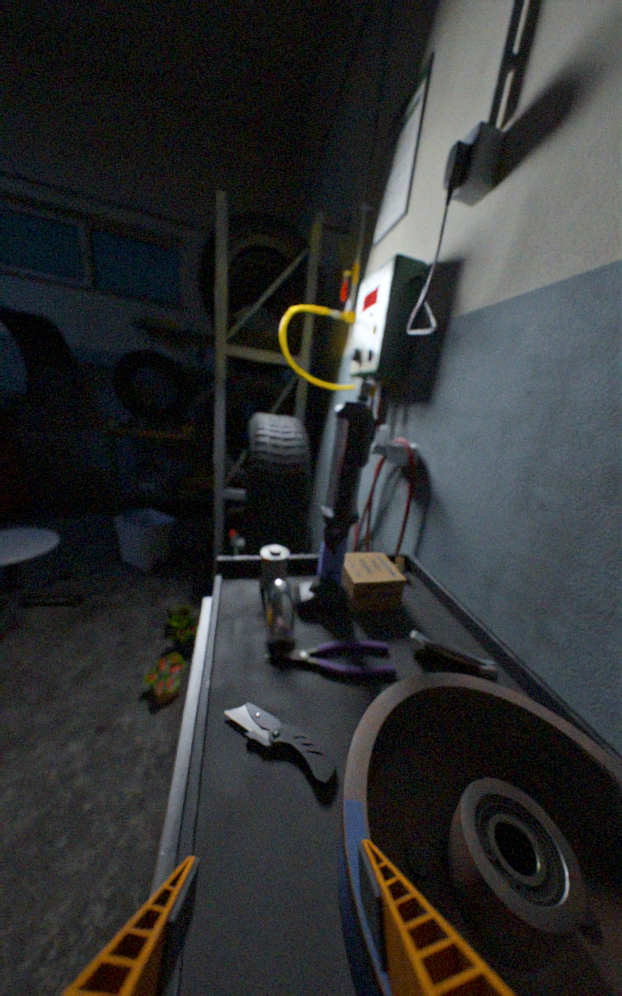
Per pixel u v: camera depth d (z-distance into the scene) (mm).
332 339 1494
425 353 732
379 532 939
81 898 773
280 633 425
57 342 2632
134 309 2797
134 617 1698
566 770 257
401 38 897
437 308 692
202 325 2980
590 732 337
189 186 2613
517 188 496
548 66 451
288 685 376
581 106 404
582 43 405
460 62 641
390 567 569
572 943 190
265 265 1509
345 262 1336
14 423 2643
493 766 283
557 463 421
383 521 916
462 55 635
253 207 2776
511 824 208
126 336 2849
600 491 370
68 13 1876
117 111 2357
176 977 178
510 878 183
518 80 501
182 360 3034
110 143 2404
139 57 2077
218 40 1912
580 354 396
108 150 2414
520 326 483
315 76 2046
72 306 2674
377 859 119
